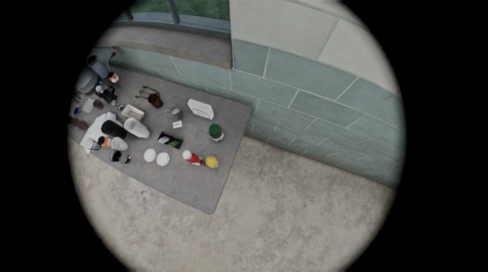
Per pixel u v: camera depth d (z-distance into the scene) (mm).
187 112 1057
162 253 1378
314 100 813
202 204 861
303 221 1468
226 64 764
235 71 833
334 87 674
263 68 741
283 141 1509
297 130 1195
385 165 1132
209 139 989
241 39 632
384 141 862
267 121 1241
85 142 981
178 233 1446
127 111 1062
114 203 1535
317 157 1568
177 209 1524
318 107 852
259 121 1294
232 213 1509
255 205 1531
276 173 1632
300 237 1418
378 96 600
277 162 1671
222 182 900
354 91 642
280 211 1506
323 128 1028
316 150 1413
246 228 1460
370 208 1474
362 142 988
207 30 773
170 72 1073
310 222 1462
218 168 927
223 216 1500
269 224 1468
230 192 1576
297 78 717
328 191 1557
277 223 1469
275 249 1388
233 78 896
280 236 1428
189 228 1463
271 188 1583
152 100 1048
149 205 1535
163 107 1074
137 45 842
